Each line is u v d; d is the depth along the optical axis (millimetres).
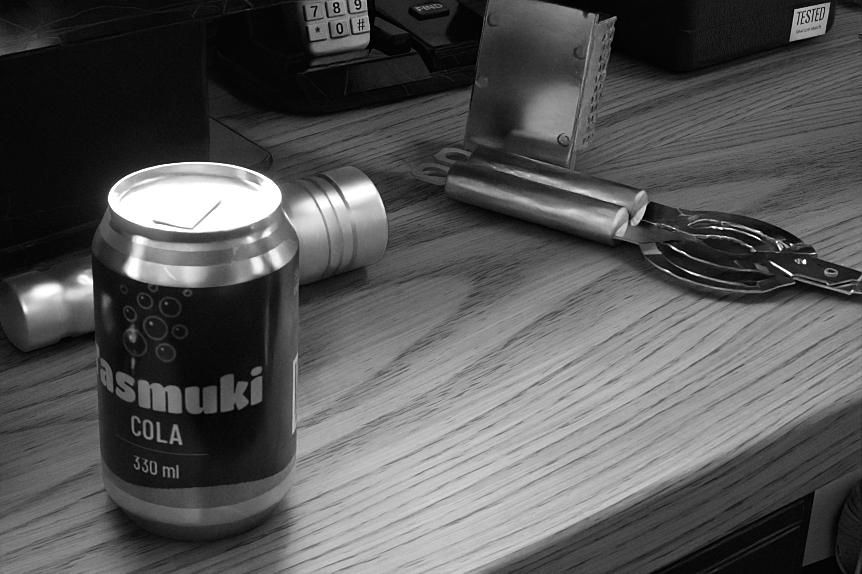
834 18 1087
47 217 774
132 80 824
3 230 760
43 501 609
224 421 564
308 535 598
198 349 550
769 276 793
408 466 639
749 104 988
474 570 585
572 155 866
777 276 776
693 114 970
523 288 771
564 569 614
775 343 736
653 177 888
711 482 654
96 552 584
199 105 853
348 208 748
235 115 938
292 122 932
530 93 865
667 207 831
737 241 806
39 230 762
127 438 571
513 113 871
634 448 657
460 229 823
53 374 686
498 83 870
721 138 940
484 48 869
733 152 923
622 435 665
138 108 831
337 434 657
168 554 585
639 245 794
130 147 836
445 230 821
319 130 924
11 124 790
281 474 591
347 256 752
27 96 791
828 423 693
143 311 546
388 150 904
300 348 714
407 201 848
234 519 582
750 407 688
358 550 592
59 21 651
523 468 642
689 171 897
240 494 579
